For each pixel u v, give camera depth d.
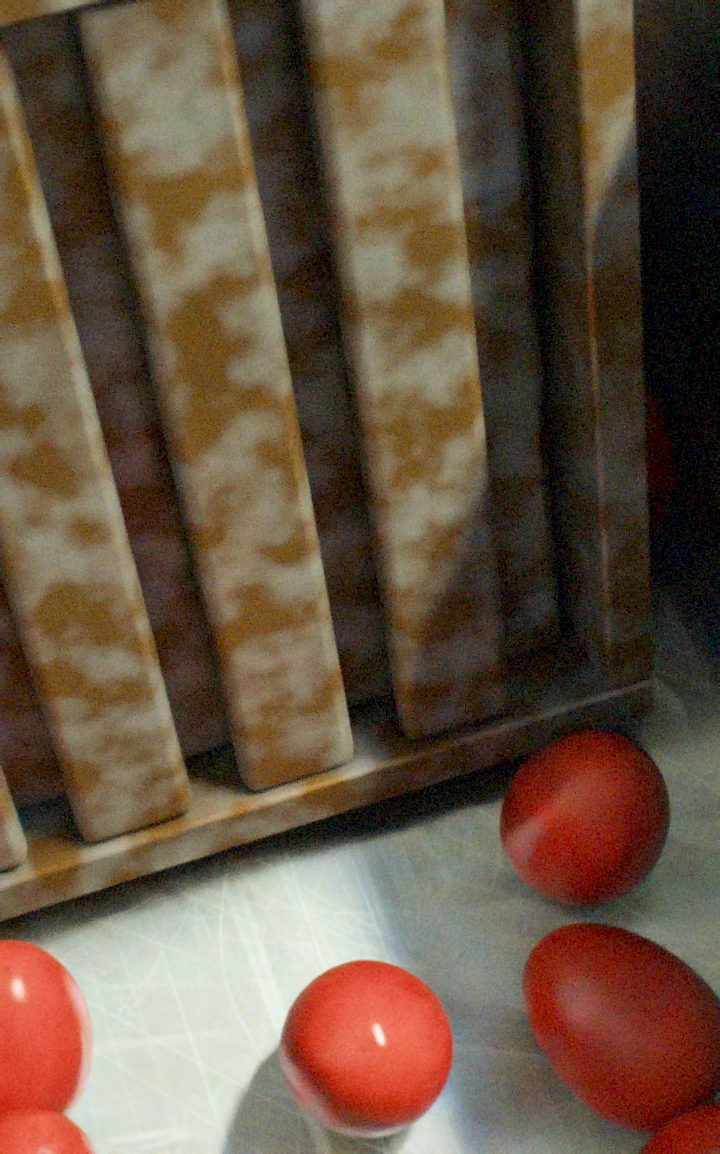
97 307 0.564
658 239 0.660
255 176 0.530
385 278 0.558
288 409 0.576
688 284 0.651
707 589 0.712
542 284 0.617
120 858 0.658
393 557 0.620
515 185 0.581
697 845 0.691
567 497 0.659
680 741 0.707
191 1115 0.650
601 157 0.552
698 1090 0.615
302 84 0.542
